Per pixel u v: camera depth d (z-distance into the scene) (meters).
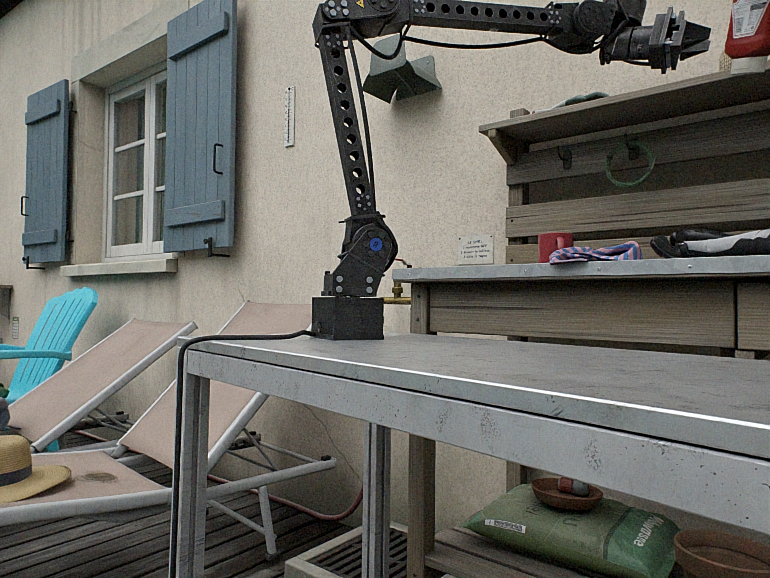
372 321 0.866
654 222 1.312
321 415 2.098
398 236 1.895
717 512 0.293
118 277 3.130
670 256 1.120
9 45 4.273
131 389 2.996
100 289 3.259
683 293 0.880
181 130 2.632
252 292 2.383
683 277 0.846
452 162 1.768
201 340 0.788
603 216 1.385
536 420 0.377
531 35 1.615
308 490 2.128
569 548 1.096
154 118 3.247
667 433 0.311
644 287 0.915
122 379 2.074
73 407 2.023
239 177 2.466
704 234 1.044
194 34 2.538
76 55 3.546
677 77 1.373
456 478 1.722
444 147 1.789
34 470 1.493
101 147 3.606
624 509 1.219
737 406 0.328
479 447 0.413
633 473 0.326
